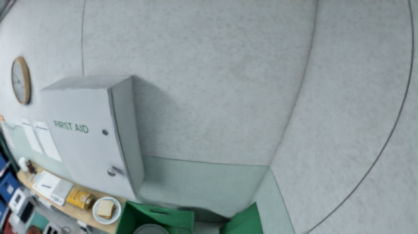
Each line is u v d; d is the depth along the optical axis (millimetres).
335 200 251
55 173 741
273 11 335
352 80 234
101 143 385
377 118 167
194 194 747
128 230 681
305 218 340
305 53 396
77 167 452
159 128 538
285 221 433
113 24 339
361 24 162
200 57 415
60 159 639
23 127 507
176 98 480
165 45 392
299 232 342
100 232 664
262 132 553
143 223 831
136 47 388
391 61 111
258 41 388
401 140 103
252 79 450
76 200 600
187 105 494
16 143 606
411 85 71
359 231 147
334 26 258
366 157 189
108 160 421
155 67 425
